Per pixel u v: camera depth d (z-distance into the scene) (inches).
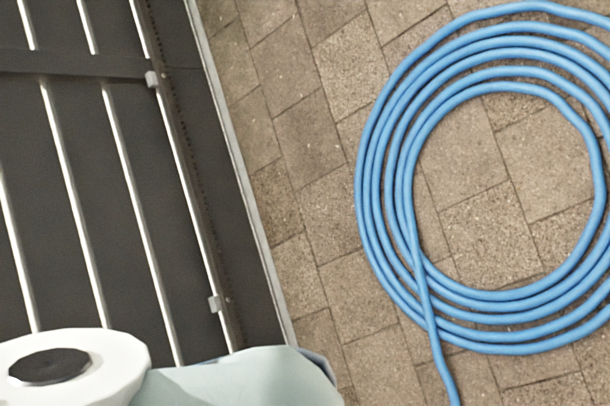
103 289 64.46
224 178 74.79
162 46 75.44
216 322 70.12
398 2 64.70
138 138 71.45
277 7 73.27
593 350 55.94
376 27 66.24
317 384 4.53
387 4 65.40
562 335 56.68
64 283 62.59
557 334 57.59
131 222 68.12
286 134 73.48
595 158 54.36
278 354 4.62
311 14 70.70
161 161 72.18
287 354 4.61
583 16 54.34
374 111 65.99
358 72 67.71
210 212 71.07
